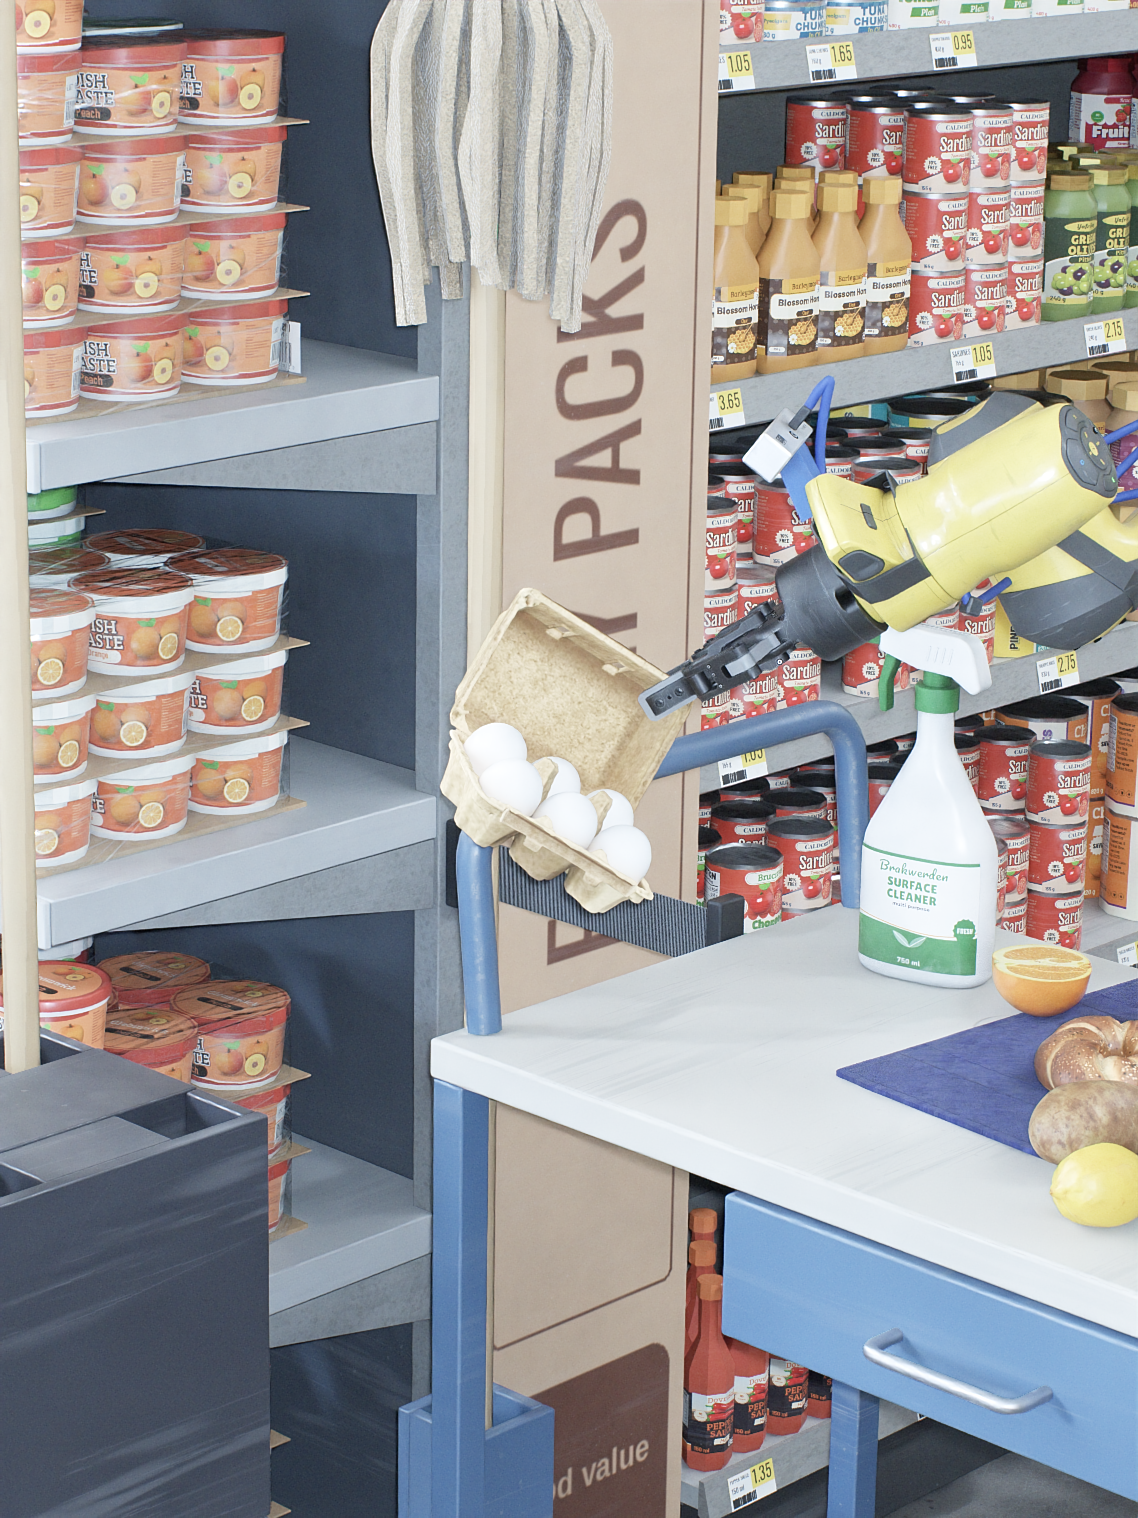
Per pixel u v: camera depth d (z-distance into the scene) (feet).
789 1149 8.366
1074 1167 7.904
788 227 11.453
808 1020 9.159
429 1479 9.604
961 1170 8.265
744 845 11.926
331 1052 11.060
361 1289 10.522
